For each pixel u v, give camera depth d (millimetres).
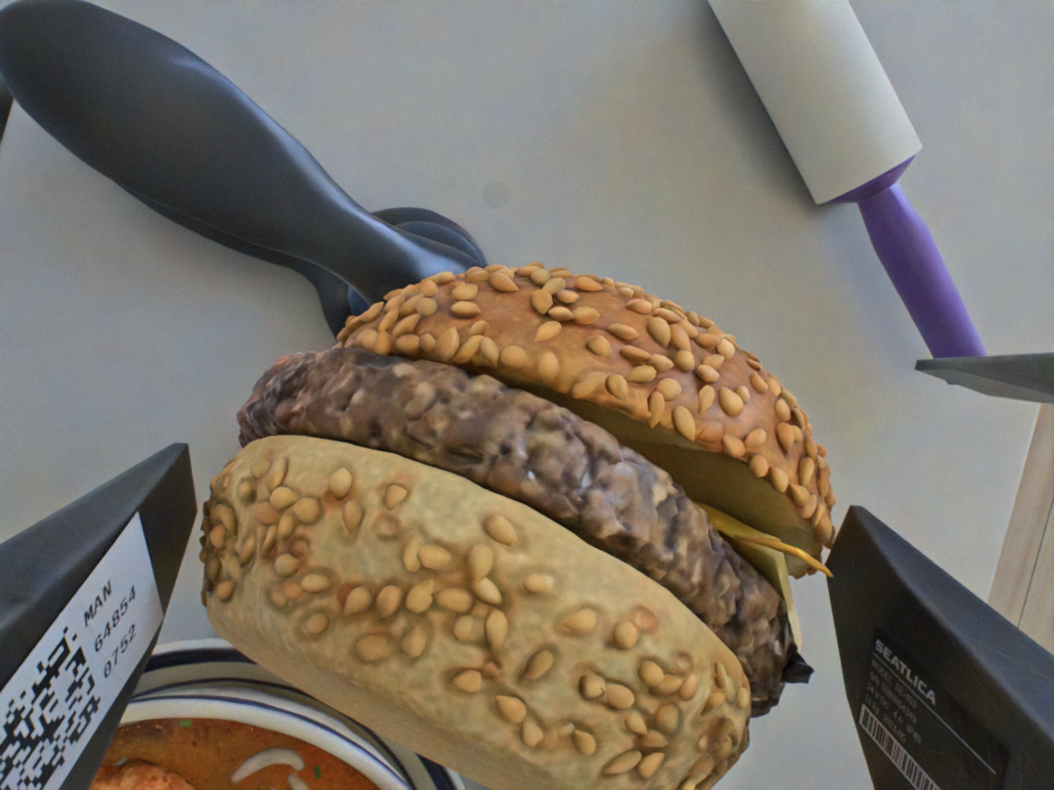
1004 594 1467
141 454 339
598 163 363
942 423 393
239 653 317
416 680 71
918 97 385
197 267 339
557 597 70
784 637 94
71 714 73
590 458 77
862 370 386
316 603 74
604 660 71
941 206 389
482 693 71
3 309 329
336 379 83
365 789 303
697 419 81
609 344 81
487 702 71
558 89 359
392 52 348
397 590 71
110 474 337
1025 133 394
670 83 366
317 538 75
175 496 90
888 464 390
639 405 79
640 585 74
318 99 344
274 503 78
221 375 343
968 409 395
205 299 340
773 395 89
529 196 359
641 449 92
